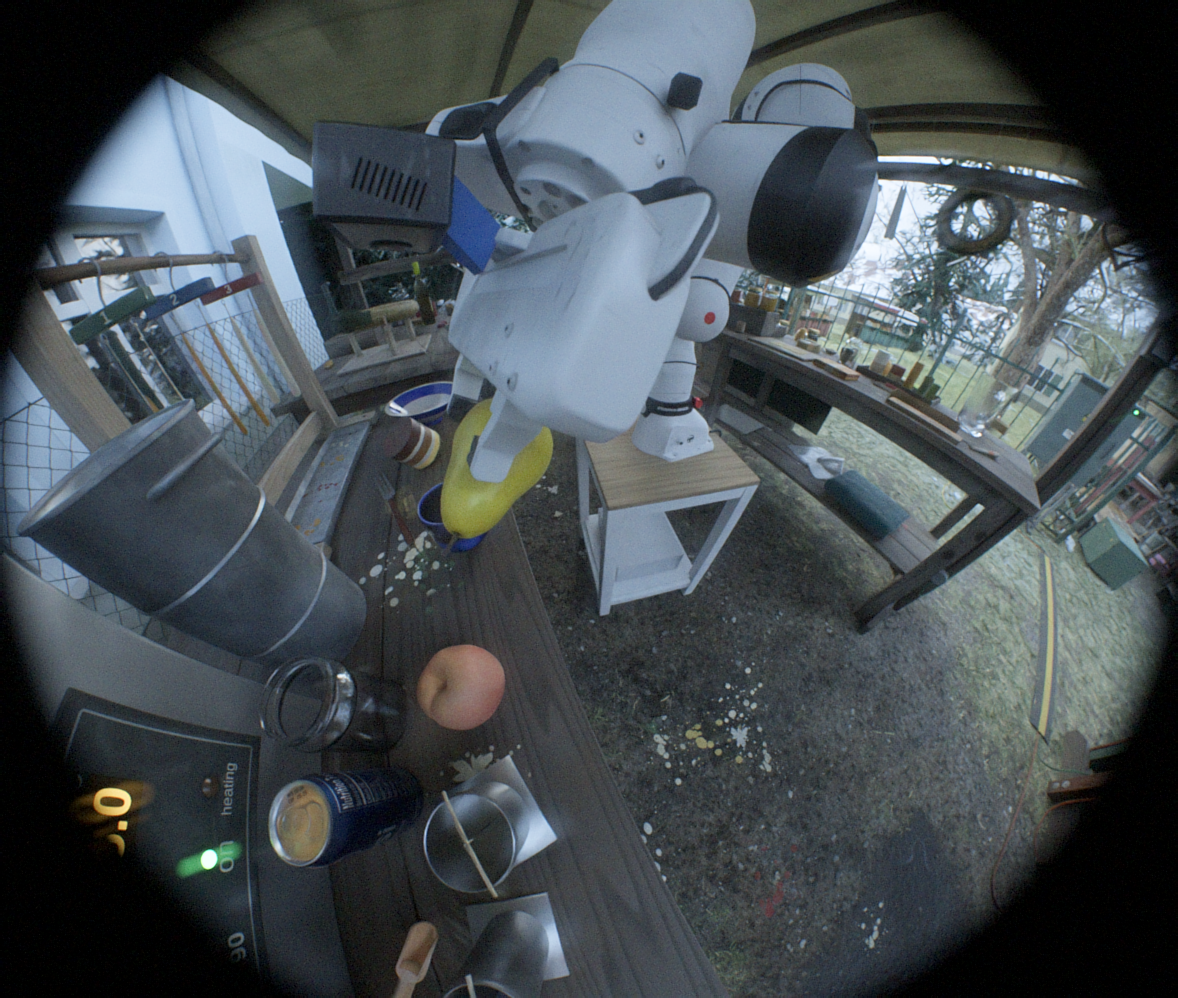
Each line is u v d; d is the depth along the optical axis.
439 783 0.171
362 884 0.094
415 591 0.316
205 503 0.115
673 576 0.947
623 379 0.074
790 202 0.096
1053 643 0.528
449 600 0.311
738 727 0.679
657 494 0.558
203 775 0.059
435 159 0.057
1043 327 1.395
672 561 0.921
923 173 0.392
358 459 0.528
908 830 0.331
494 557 0.361
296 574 0.192
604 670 0.836
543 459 0.167
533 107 0.067
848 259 0.110
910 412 0.605
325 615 0.219
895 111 0.421
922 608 0.881
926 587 0.762
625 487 0.572
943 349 1.673
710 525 1.310
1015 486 0.369
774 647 0.862
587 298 0.059
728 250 0.147
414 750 0.189
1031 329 1.566
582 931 0.092
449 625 0.288
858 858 0.327
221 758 0.075
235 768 0.080
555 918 0.100
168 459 0.090
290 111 0.418
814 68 0.102
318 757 0.151
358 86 0.464
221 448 0.140
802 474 1.157
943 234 0.556
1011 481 0.384
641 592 0.915
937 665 0.685
